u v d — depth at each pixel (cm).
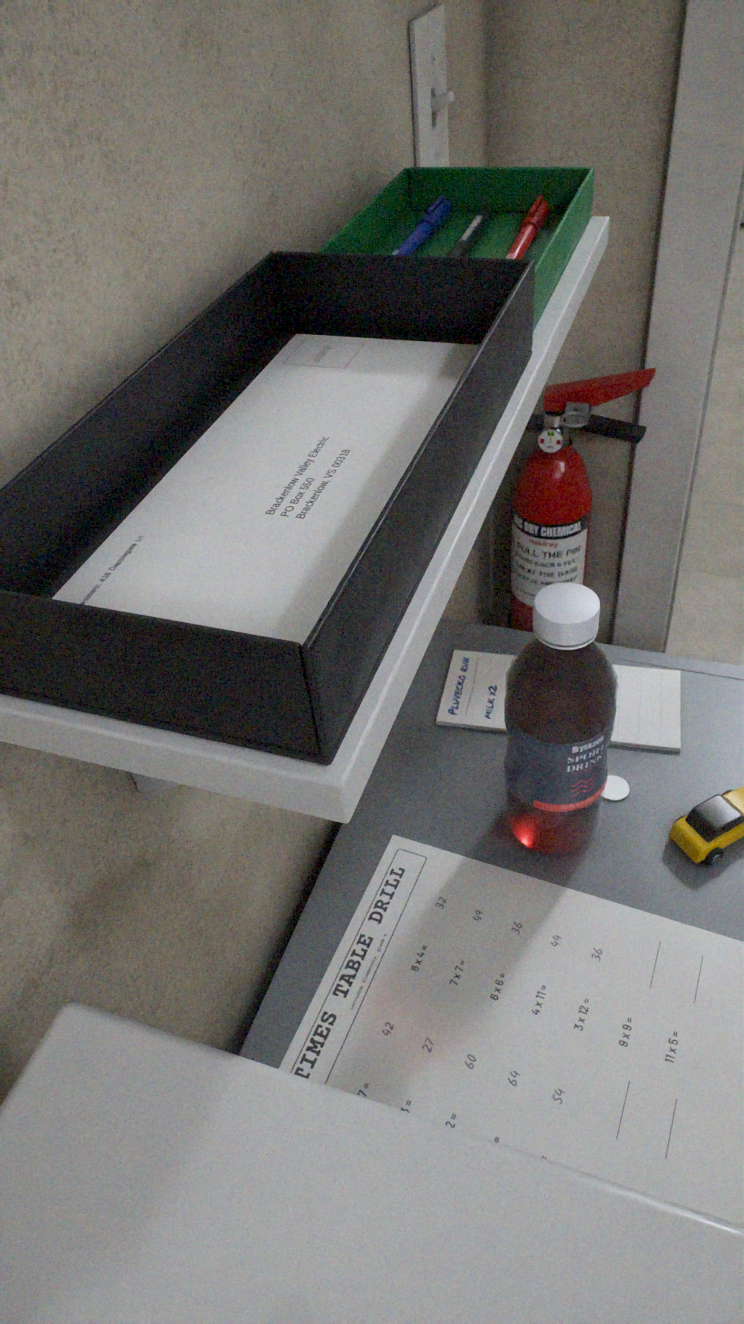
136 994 46.4
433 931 62.1
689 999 57.0
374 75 55.9
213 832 51.9
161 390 37.5
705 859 63.5
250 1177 24.8
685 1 70.8
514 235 55.2
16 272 30.6
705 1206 48.7
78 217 33.0
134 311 37.0
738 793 66.2
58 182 31.7
